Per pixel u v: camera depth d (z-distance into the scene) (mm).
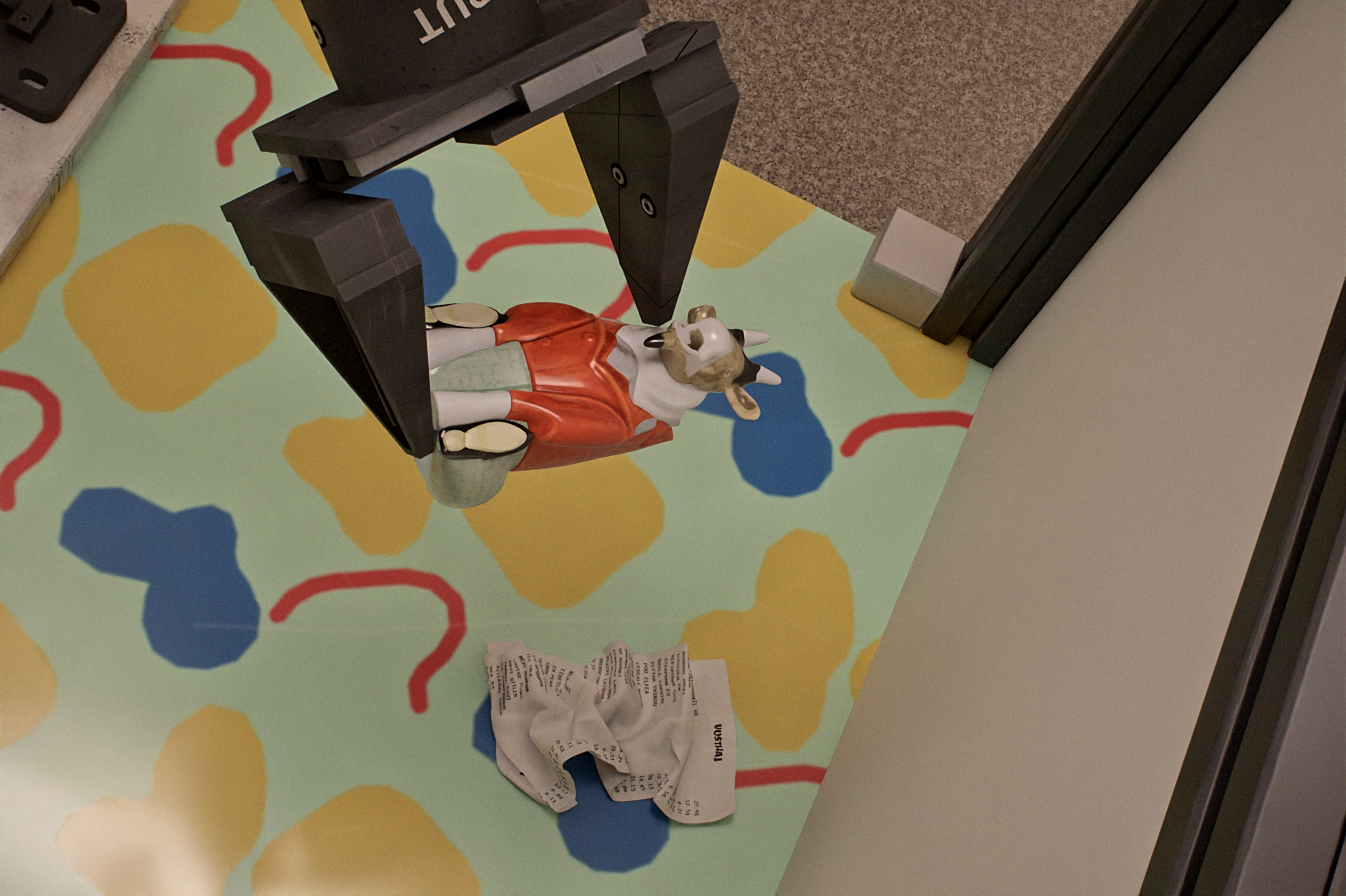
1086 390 849
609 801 984
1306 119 711
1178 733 531
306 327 670
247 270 1045
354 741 970
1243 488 578
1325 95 702
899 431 1088
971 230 2124
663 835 984
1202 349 697
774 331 1094
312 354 1036
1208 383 668
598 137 692
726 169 1124
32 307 1014
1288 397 578
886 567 1058
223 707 963
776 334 1094
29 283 1019
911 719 871
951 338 1104
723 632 1027
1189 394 685
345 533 1005
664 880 976
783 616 1037
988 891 631
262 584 988
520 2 630
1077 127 933
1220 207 773
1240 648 376
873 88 2163
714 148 670
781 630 1034
